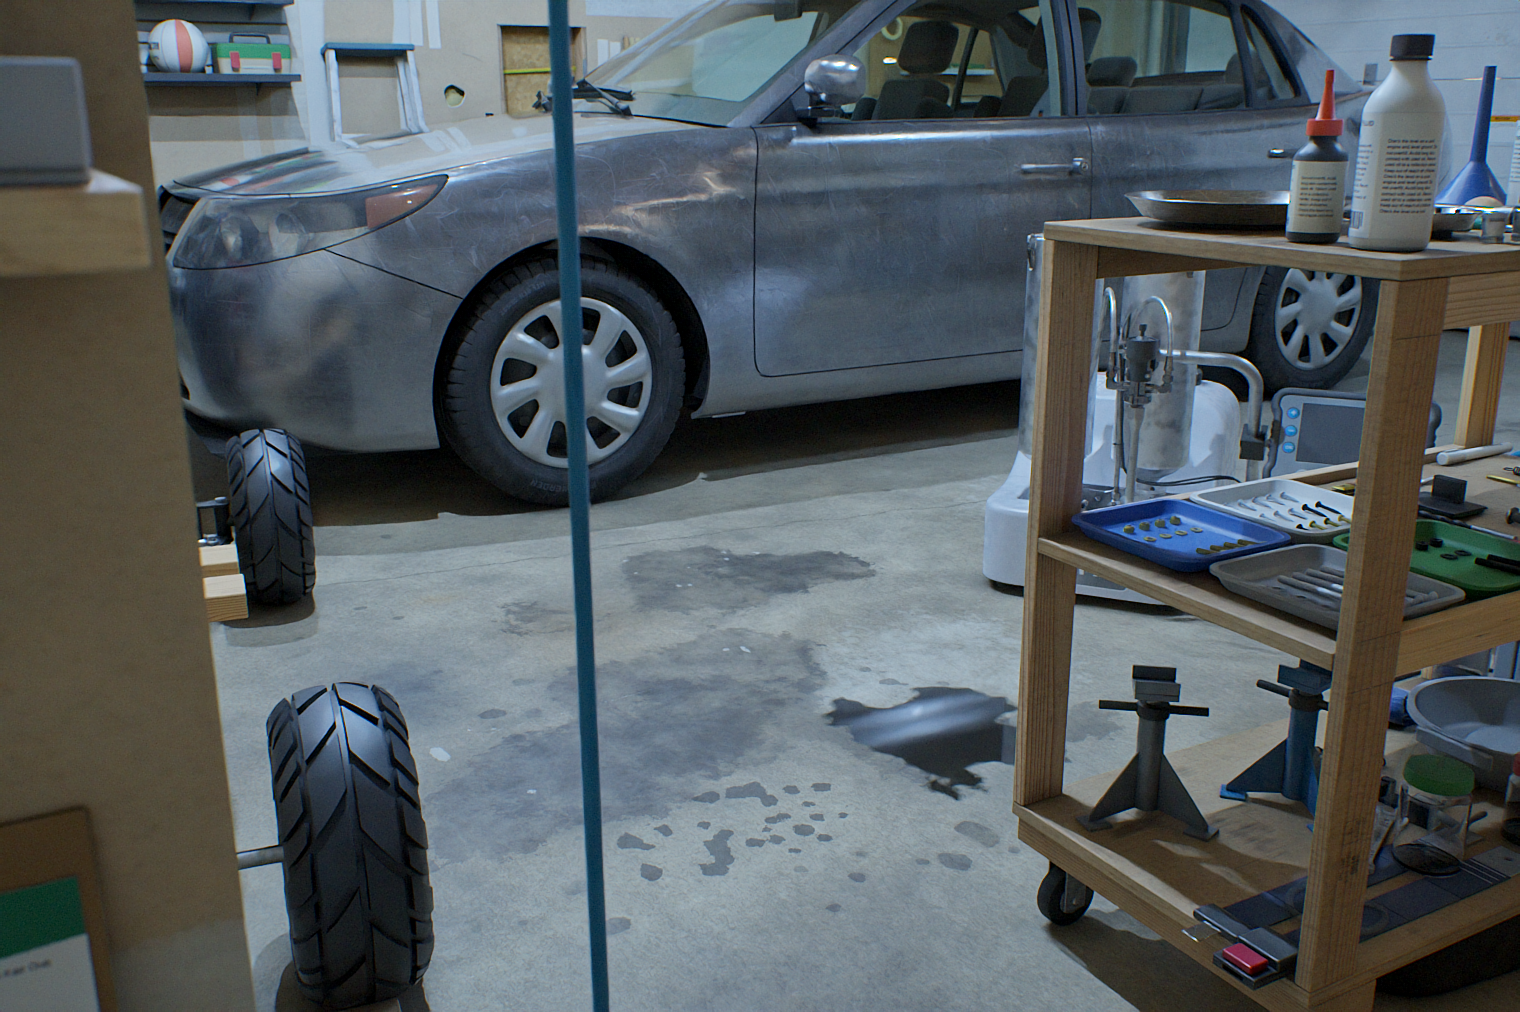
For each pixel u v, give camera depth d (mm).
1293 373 4676
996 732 2229
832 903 1752
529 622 2712
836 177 3601
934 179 3748
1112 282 4152
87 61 460
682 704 2338
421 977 1515
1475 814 1609
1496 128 5897
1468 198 1537
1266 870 1524
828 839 1906
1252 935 1368
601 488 3505
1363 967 1352
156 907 541
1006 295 3967
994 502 2850
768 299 3584
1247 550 1455
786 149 3516
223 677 2453
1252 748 1814
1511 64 5802
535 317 3322
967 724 2258
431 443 3274
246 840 1906
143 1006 549
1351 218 1195
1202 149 4211
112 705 515
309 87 5536
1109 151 4034
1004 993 1574
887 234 3709
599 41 6074
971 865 1840
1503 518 1637
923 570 3013
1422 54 1138
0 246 330
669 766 2118
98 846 525
